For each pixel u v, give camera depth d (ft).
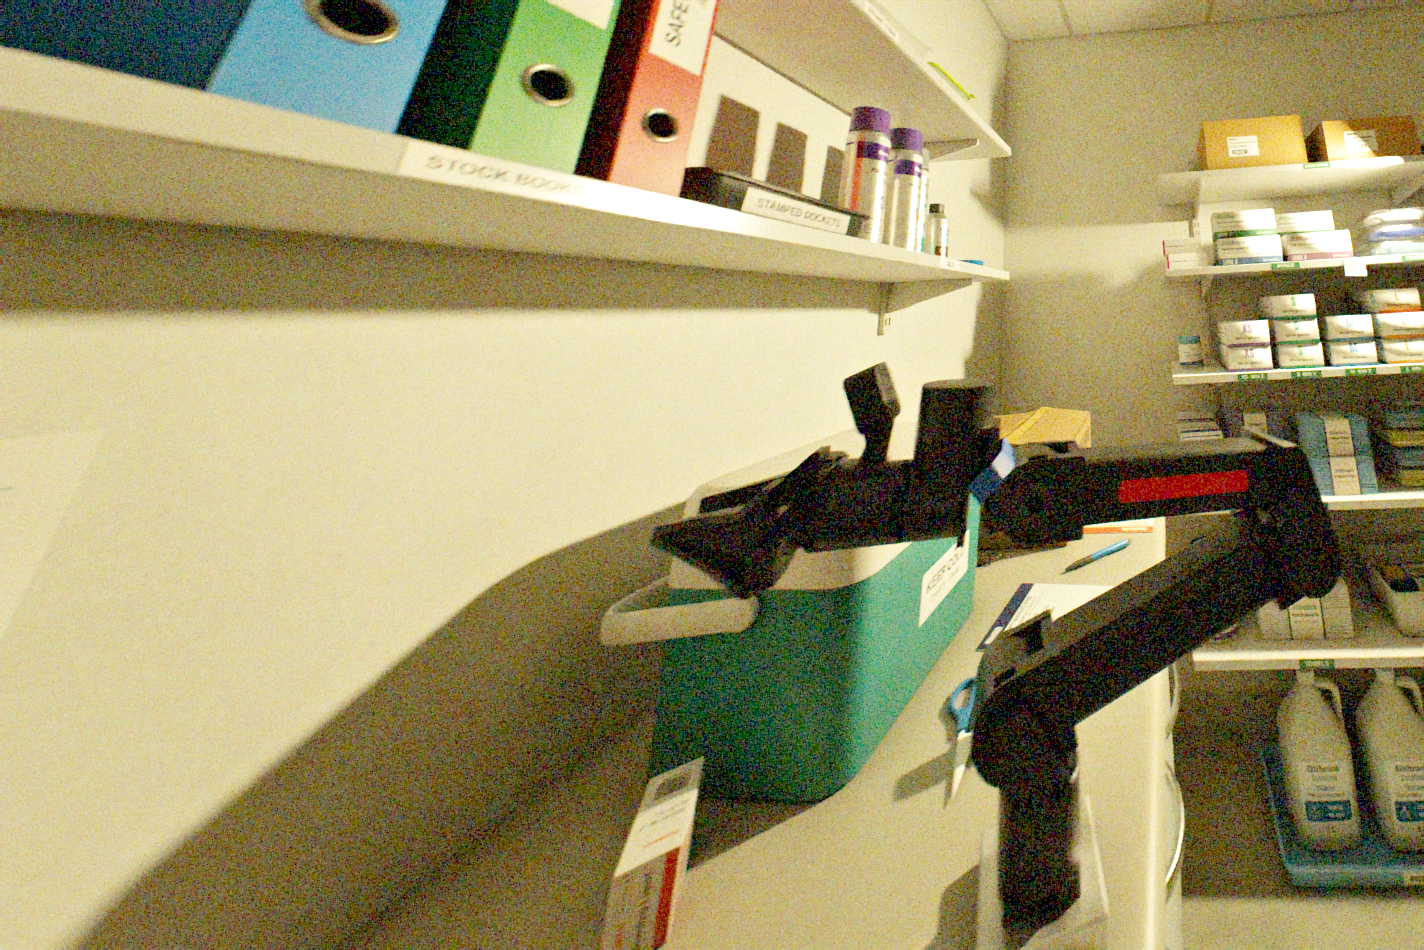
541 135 0.980
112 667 0.886
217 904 0.965
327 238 1.147
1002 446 1.438
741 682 1.440
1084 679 1.161
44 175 0.686
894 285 3.418
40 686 0.830
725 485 1.634
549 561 1.508
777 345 2.450
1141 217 6.071
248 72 0.665
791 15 2.100
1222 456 1.399
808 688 1.414
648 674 1.761
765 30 2.195
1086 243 6.031
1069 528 1.230
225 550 0.998
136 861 0.894
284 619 1.058
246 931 0.992
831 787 1.373
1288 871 3.498
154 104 0.591
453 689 1.293
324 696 1.100
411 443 1.252
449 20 0.955
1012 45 6.885
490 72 0.917
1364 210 5.897
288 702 1.056
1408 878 3.426
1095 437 5.424
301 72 0.707
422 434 1.271
